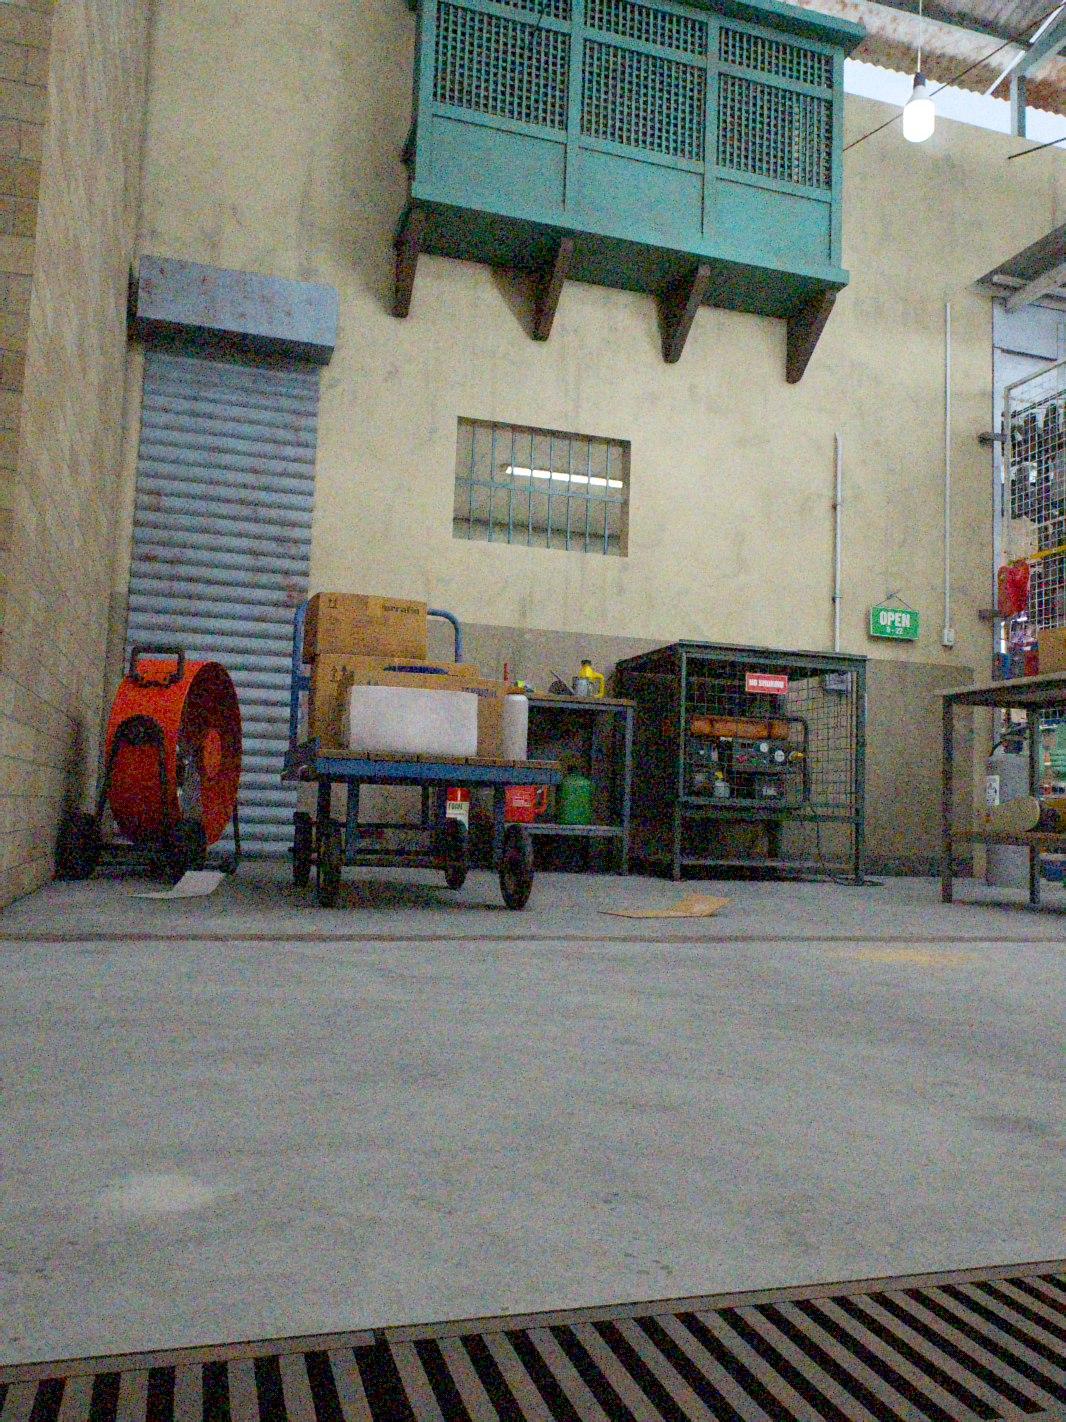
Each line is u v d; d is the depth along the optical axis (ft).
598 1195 2.499
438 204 15.952
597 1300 1.958
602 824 17.520
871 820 18.971
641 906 10.598
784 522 18.900
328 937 7.183
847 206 19.760
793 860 17.194
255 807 15.961
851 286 19.659
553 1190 2.521
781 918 9.850
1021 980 6.353
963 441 20.127
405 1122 3.022
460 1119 3.071
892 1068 3.921
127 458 15.804
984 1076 3.848
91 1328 1.786
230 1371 1.673
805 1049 4.193
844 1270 2.130
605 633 17.776
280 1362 1.706
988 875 16.868
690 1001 5.197
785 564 18.845
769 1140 2.979
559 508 25.322
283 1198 2.406
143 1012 4.437
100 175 11.277
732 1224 2.350
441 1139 2.878
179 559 15.870
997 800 16.811
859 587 19.246
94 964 5.657
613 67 17.131
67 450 10.093
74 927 7.215
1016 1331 1.923
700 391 18.610
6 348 7.604
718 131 17.601
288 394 16.521
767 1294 2.013
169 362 16.055
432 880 13.306
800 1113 3.268
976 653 19.866
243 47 16.742
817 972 6.371
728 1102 3.364
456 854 11.828
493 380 17.532
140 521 15.750
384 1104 3.197
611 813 17.458
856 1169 2.756
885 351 19.770
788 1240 2.272
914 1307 1.985
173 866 11.063
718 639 18.365
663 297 18.535
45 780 10.029
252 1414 1.558
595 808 17.296
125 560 15.693
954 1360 1.846
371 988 5.230
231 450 16.205
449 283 17.435
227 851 15.766
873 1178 2.691
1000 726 19.934
